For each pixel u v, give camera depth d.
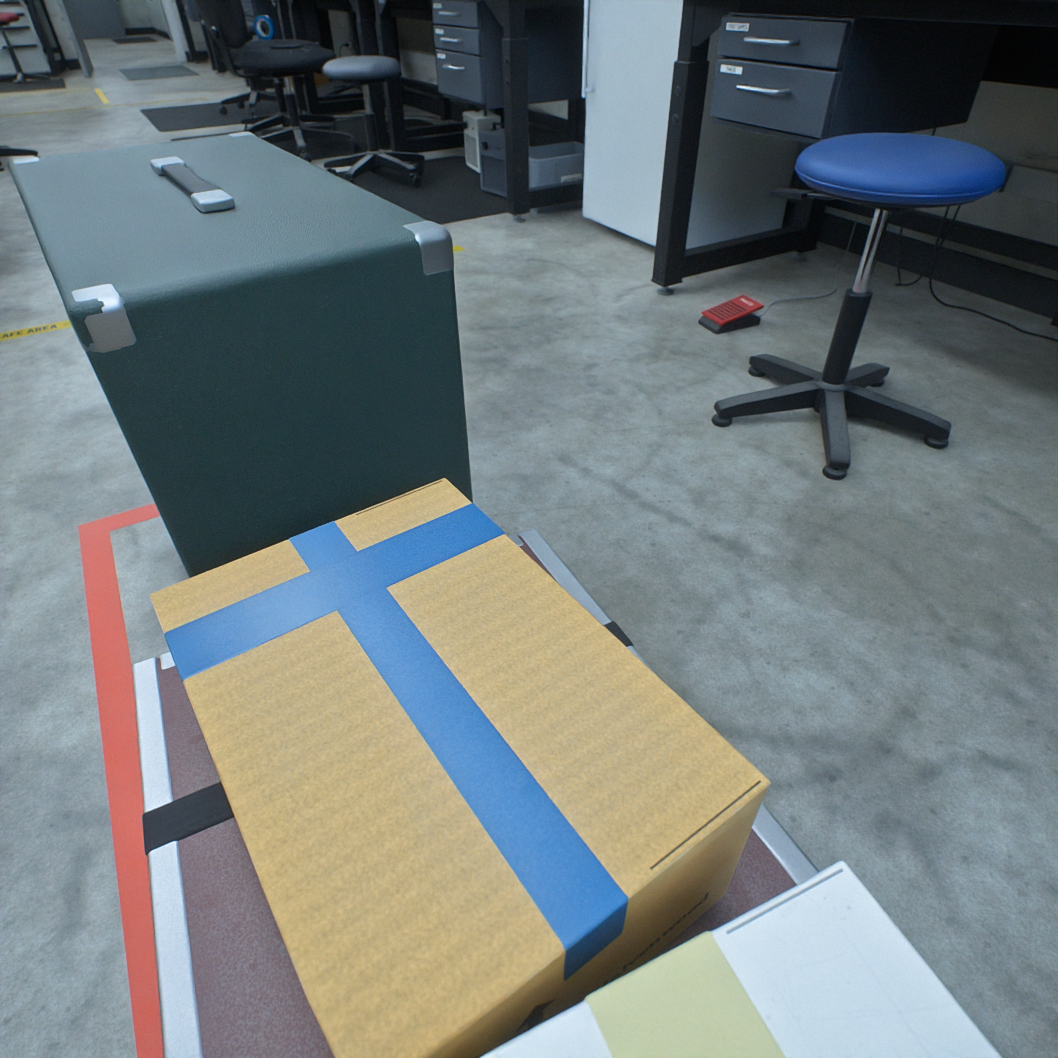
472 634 0.433
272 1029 0.389
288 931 0.301
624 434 1.511
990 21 1.166
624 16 2.138
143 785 0.507
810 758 0.891
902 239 2.243
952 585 1.131
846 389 1.477
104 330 0.508
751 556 1.195
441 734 0.377
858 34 1.375
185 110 5.141
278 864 0.324
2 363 1.841
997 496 1.315
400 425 0.703
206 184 0.719
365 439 0.688
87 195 0.736
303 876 0.319
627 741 0.372
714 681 0.989
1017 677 0.985
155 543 1.249
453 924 0.302
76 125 4.729
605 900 0.309
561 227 2.706
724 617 1.085
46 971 0.716
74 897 0.773
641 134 2.246
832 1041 0.253
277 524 0.682
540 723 0.382
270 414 0.617
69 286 0.522
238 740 0.376
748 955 0.276
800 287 2.168
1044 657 1.012
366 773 0.360
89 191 0.750
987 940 0.723
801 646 1.036
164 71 7.188
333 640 0.431
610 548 1.217
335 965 0.291
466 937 0.298
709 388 1.667
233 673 0.412
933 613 1.084
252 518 0.663
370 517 0.527
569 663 0.414
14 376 1.780
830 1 1.387
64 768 0.898
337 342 0.617
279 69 3.424
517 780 0.355
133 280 0.530
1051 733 0.914
